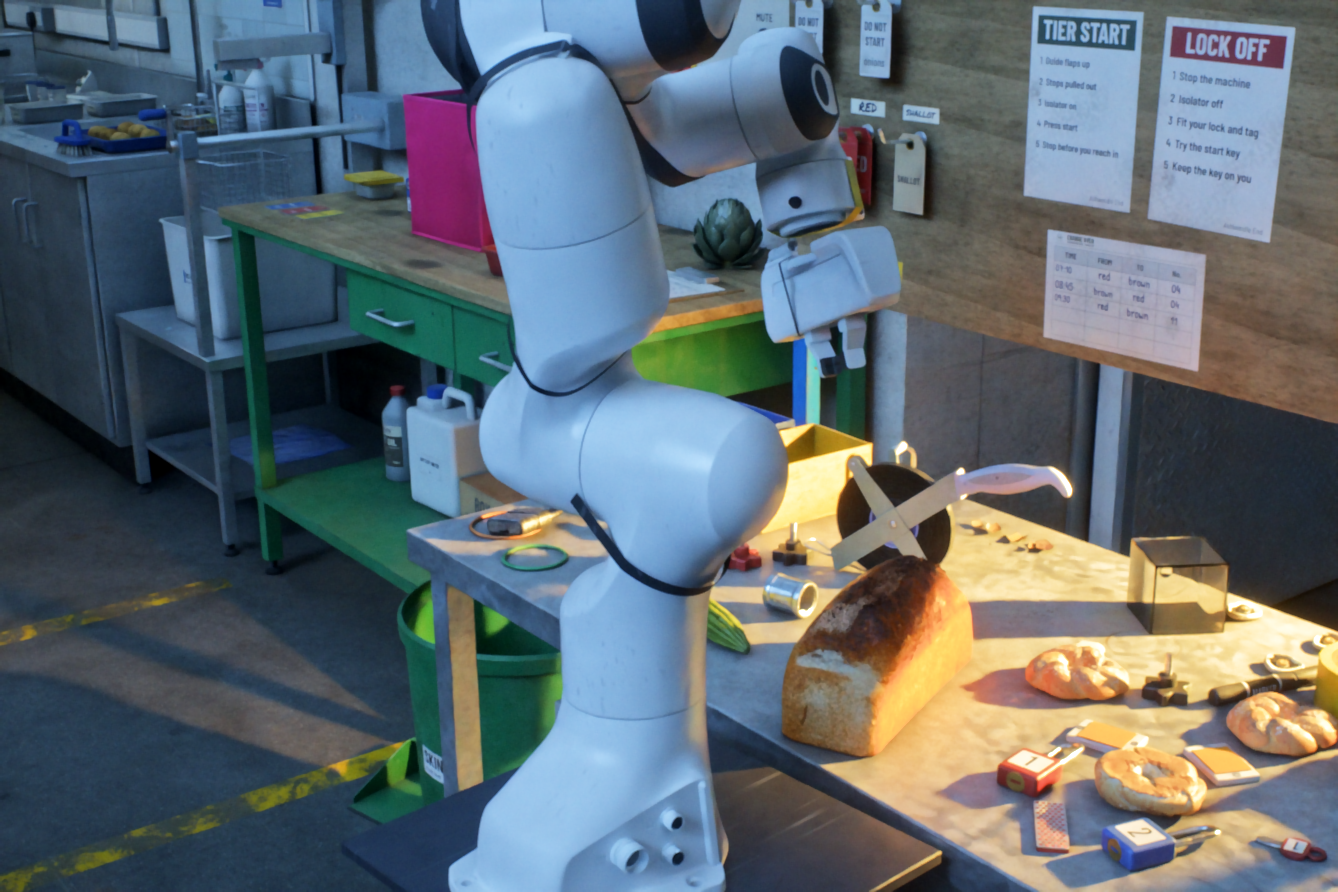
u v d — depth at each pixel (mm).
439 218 3337
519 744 2406
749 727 1554
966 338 3086
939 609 1582
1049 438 3296
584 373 1200
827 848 1344
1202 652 1686
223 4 5051
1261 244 1698
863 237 1506
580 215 1096
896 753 1500
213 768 3131
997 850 1346
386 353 4653
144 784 3079
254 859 2832
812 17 2112
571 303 1127
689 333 2768
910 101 2049
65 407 4862
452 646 2070
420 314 3145
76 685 3474
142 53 5666
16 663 3579
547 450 1221
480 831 1292
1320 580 3818
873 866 1318
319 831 2913
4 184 4912
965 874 1352
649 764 1263
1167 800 1367
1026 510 3308
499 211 1114
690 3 1084
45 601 3895
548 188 1087
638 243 1127
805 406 2341
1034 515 3326
